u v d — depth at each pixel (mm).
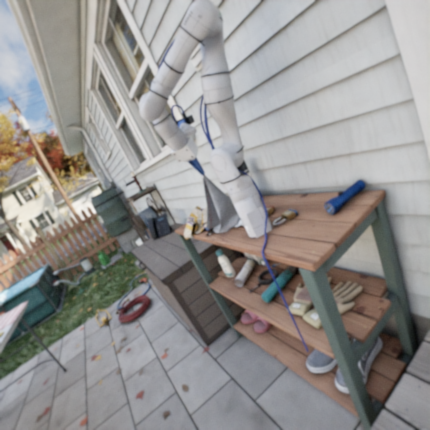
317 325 876
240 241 937
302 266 647
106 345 2292
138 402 1499
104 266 5000
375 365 975
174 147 926
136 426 1336
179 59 701
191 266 1659
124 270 4198
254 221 885
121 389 1668
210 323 1737
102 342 2372
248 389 1281
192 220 1324
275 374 1295
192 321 1672
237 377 1385
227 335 1751
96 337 2513
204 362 1603
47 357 2550
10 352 3013
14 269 4706
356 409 822
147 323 2357
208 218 1117
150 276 2439
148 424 1319
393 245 823
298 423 1012
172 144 914
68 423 1560
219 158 829
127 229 5045
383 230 791
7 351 3181
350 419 935
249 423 1104
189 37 659
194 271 1677
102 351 2223
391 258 819
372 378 934
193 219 1319
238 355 1538
